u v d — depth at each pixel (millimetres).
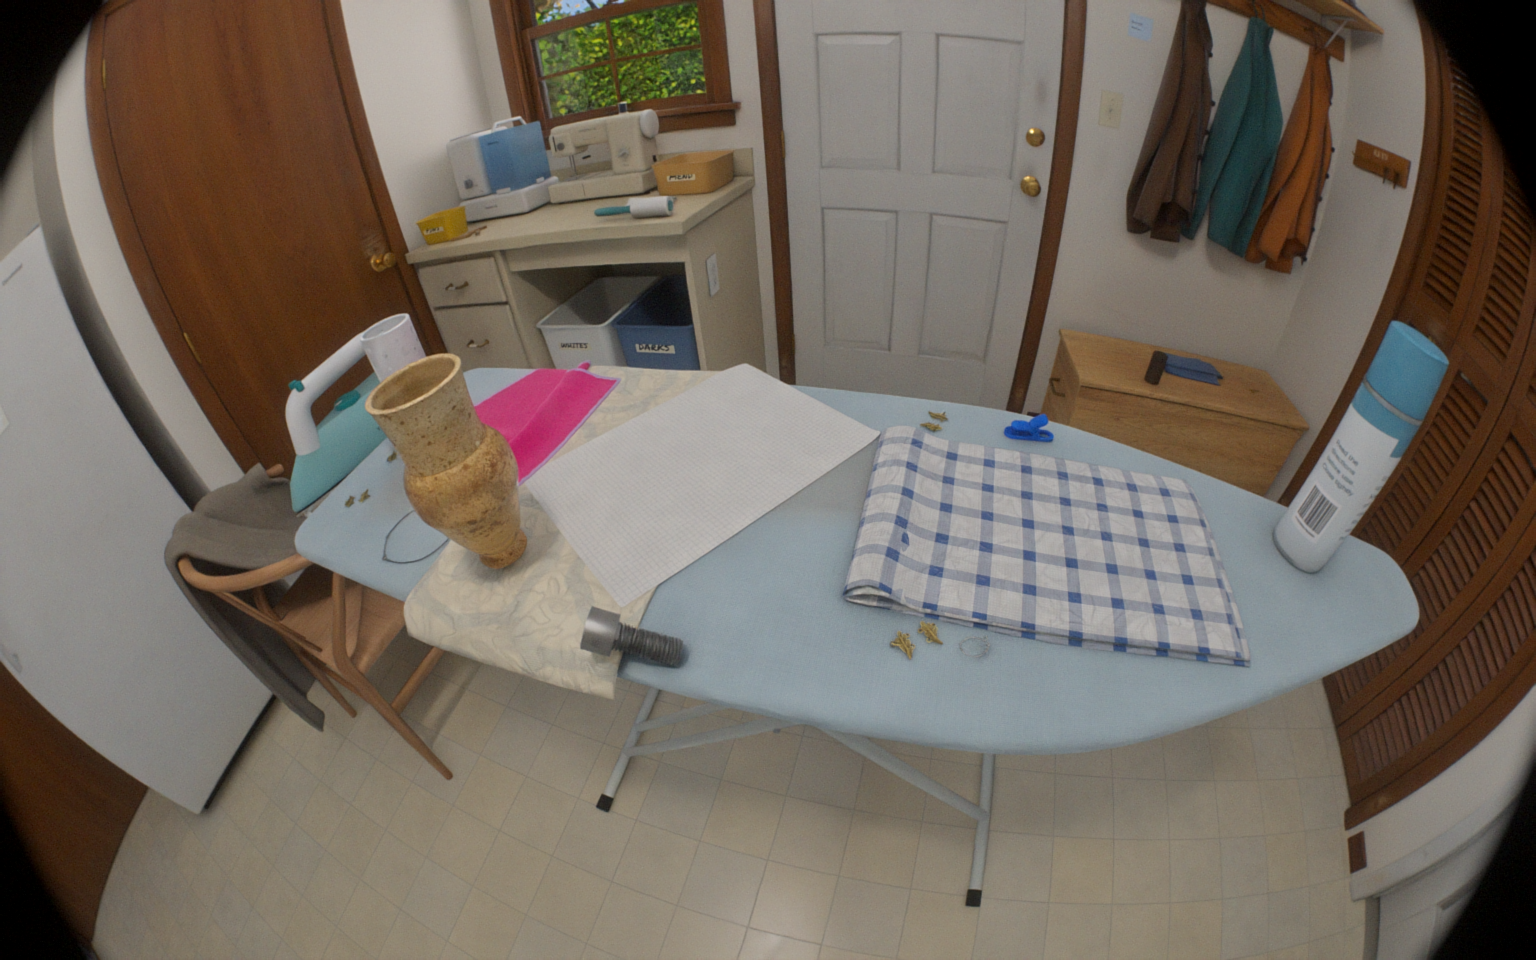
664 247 1296
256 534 832
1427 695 557
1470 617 466
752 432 533
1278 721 953
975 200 1475
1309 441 1192
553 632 365
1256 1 646
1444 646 537
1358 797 681
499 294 1482
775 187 1621
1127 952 677
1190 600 330
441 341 1694
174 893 659
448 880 896
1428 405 197
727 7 1233
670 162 1497
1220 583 335
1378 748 681
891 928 821
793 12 1208
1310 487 317
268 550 813
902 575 373
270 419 1109
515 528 395
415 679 994
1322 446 1115
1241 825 797
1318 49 607
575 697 1266
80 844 491
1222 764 922
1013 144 1319
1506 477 386
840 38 1240
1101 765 1003
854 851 952
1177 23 812
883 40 1212
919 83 1273
